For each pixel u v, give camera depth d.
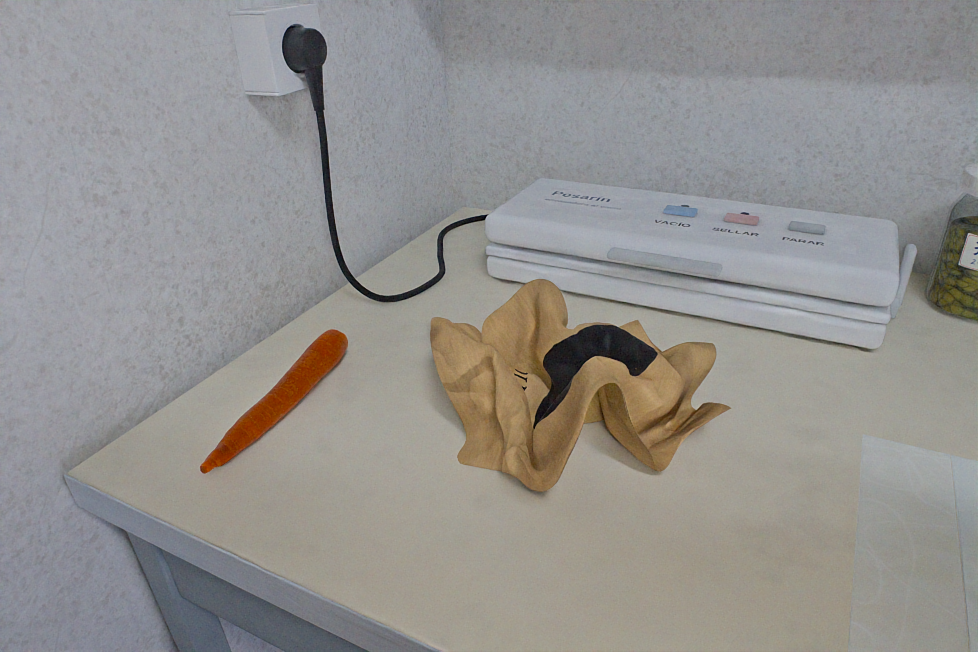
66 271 0.466
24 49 0.413
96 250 0.483
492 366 0.467
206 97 0.541
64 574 0.509
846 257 0.553
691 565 0.382
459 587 0.376
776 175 0.722
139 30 0.478
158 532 0.438
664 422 0.478
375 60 0.721
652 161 0.778
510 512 0.424
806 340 0.585
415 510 0.429
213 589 0.494
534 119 0.821
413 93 0.796
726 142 0.731
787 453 0.461
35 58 0.420
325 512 0.430
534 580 0.378
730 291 0.591
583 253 0.639
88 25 0.445
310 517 0.427
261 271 0.634
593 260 0.651
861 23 0.625
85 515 0.516
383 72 0.737
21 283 0.440
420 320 0.644
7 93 0.410
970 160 0.634
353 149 0.718
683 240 0.597
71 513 0.505
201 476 0.464
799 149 0.700
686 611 0.356
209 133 0.551
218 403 0.539
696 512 0.417
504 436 0.425
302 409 0.527
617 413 0.421
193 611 0.550
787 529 0.402
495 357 0.462
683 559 0.386
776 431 0.481
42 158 0.437
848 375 0.537
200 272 0.571
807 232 0.601
